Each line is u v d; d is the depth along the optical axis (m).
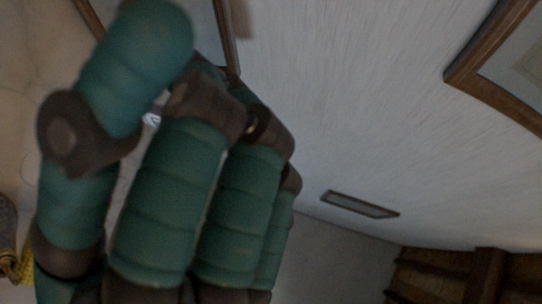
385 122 0.364
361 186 0.775
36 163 0.195
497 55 0.142
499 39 0.121
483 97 0.185
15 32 0.116
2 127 0.138
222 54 0.255
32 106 0.171
